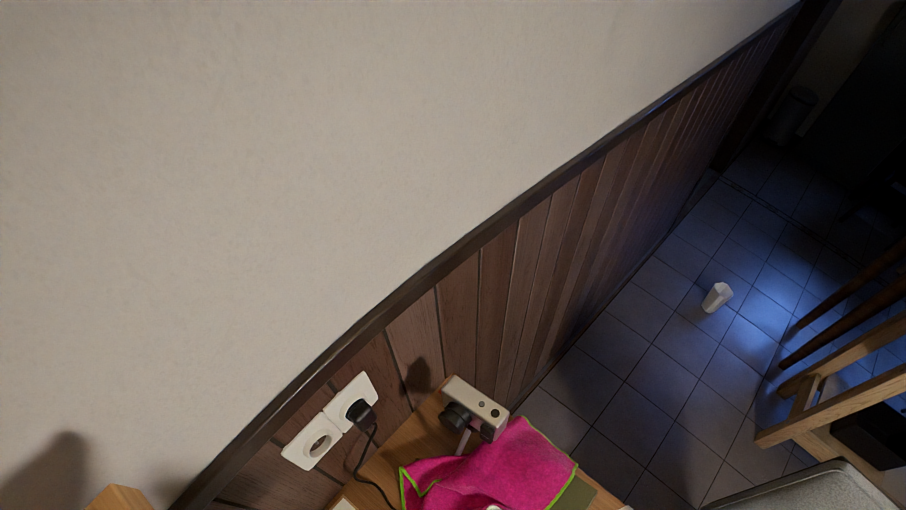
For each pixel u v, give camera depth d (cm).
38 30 10.1
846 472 52.0
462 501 63.6
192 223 19.0
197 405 27.9
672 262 183.8
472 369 80.1
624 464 145.0
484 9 23.3
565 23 30.2
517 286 68.4
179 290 20.9
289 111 18.9
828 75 197.5
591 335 164.4
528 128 38.0
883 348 173.9
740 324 172.2
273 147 19.7
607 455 146.0
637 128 58.3
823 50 190.2
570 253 80.0
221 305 24.2
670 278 179.6
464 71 26.2
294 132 20.1
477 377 86.9
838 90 196.0
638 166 75.8
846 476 52.5
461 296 53.5
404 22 20.0
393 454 66.3
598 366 159.1
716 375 161.0
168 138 15.4
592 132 49.9
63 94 11.6
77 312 16.9
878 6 161.7
